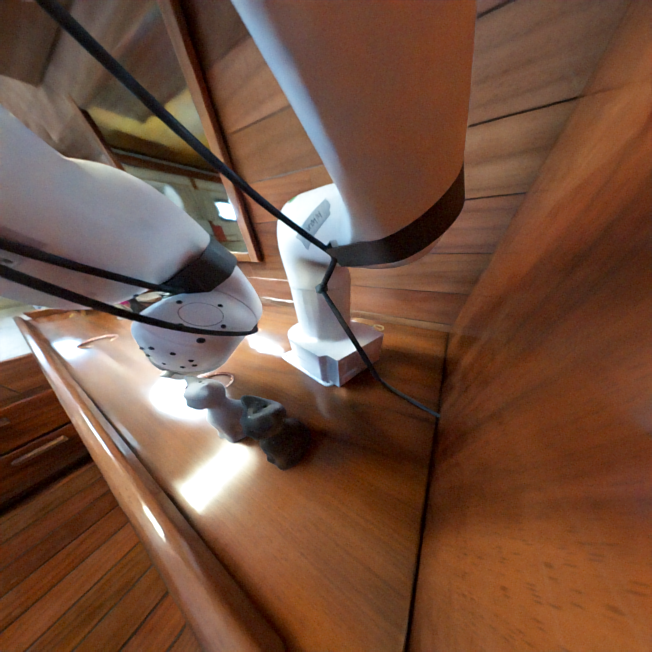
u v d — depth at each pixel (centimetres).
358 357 25.4
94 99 42.4
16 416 62.9
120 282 9.5
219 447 19.3
